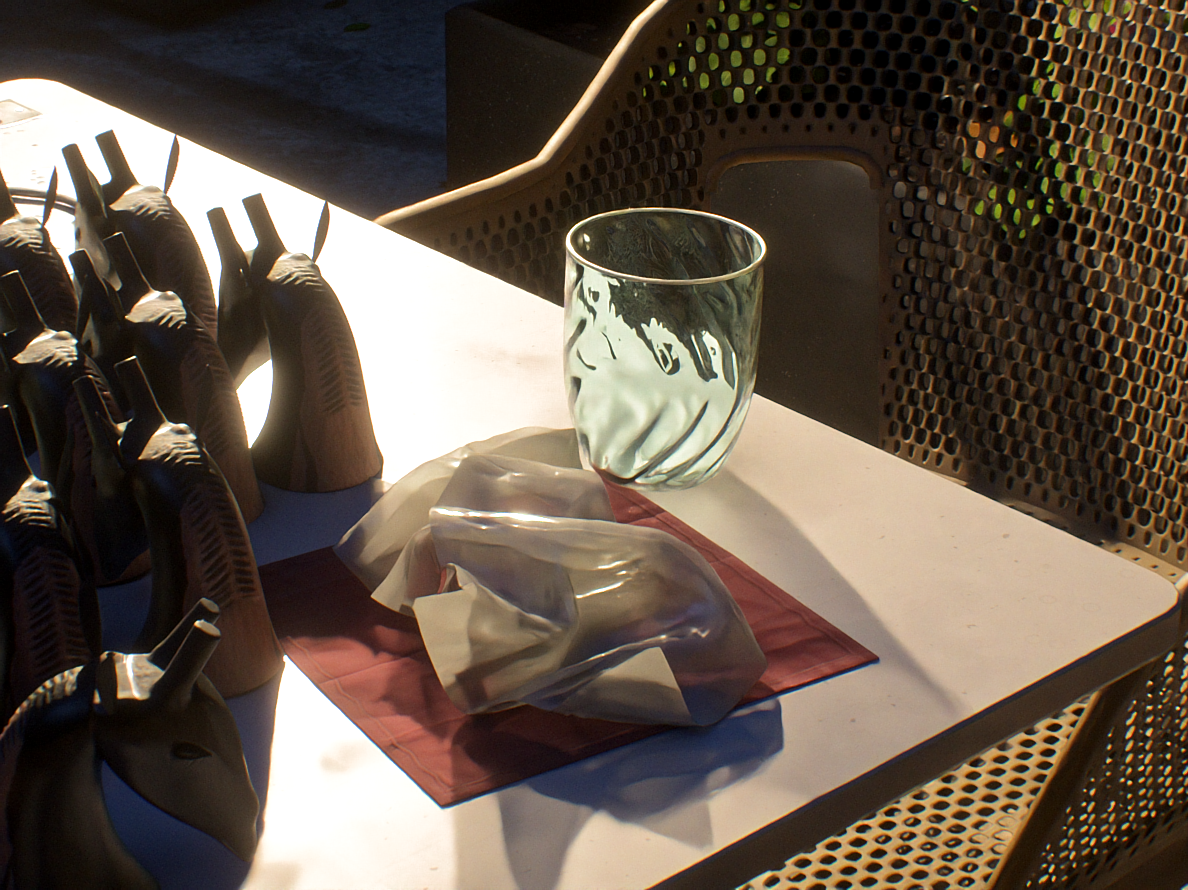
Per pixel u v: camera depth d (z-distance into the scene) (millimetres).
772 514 1216
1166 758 1635
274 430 1235
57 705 932
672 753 1052
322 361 1220
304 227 1492
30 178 1552
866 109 2773
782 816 1017
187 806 953
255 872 986
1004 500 1855
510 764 1044
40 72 3920
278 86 3873
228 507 1079
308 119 3762
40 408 1148
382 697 1084
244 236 1481
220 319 1265
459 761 1046
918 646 1120
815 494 1232
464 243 1767
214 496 1076
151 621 1090
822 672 1101
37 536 1035
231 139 3697
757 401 1312
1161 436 1796
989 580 1166
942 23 1871
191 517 1070
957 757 1075
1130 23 1808
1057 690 1106
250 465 1208
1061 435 1836
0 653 1037
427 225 1748
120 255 1215
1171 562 1781
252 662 1087
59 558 1036
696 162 1890
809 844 1030
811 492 1233
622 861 992
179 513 1070
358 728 1067
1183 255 1778
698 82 1878
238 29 4081
